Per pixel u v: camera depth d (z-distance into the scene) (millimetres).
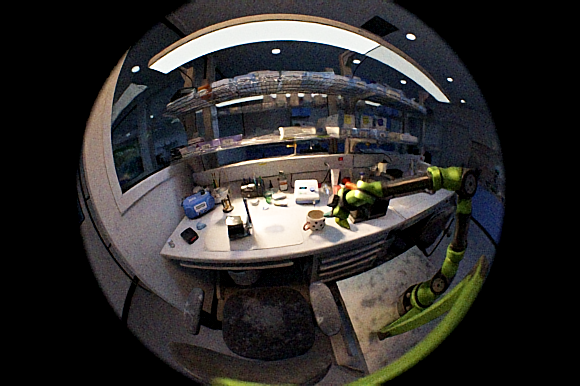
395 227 573
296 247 530
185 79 580
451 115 1210
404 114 1300
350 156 1060
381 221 604
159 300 574
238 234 556
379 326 221
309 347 284
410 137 798
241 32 298
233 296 539
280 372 76
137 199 358
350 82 576
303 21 260
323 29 315
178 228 634
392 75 1432
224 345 430
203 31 189
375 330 212
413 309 177
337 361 276
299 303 512
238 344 273
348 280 457
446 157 1863
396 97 638
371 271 468
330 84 636
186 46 227
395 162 1158
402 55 320
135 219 324
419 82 536
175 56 252
